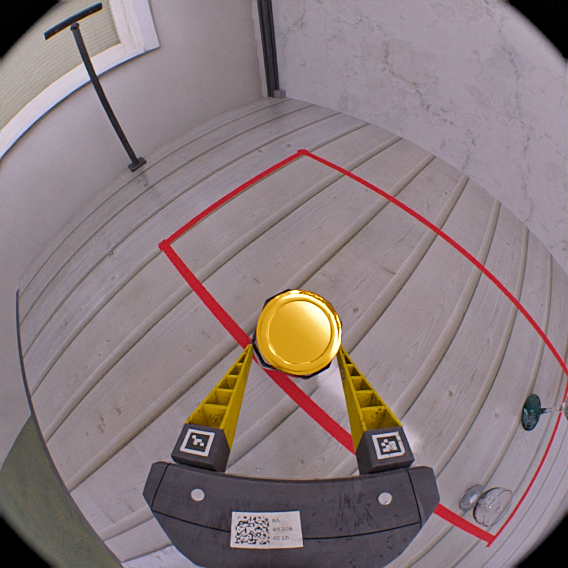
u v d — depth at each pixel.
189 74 0.620
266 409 0.286
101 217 0.501
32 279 0.436
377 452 0.085
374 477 0.068
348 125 0.615
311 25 0.416
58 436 0.246
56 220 0.612
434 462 0.224
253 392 0.298
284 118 0.653
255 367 0.314
